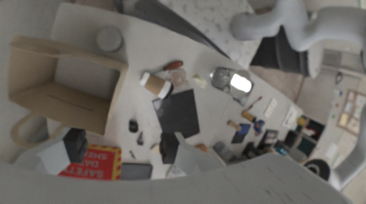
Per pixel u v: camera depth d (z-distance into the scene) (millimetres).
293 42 351
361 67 913
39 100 187
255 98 660
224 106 591
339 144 1268
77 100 290
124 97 418
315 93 1973
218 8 521
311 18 514
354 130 1015
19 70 133
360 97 958
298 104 2362
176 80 463
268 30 413
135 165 529
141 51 385
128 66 365
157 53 406
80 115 242
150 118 480
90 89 364
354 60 1052
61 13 235
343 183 118
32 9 288
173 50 420
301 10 241
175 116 503
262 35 473
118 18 319
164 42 400
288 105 880
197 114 538
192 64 463
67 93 289
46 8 393
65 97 266
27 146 95
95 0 724
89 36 305
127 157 505
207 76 502
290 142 1032
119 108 424
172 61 433
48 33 522
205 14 515
